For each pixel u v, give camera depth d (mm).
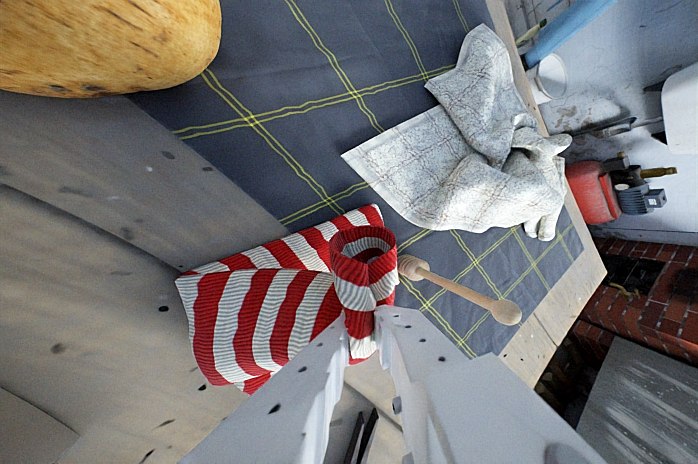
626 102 1316
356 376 170
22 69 87
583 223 343
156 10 89
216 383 111
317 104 149
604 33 1215
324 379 54
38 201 108
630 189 1379
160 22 90
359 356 79
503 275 251
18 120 102
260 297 111
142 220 115
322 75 150
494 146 186
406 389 55
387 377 183
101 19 84
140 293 116
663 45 1130
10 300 103
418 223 183
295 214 144
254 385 127
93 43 86
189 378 126
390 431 186
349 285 79
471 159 181
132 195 113
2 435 100
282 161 140
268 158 136
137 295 115
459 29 206
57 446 107
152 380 120
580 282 343
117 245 113
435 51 194
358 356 79
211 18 101
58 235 106
